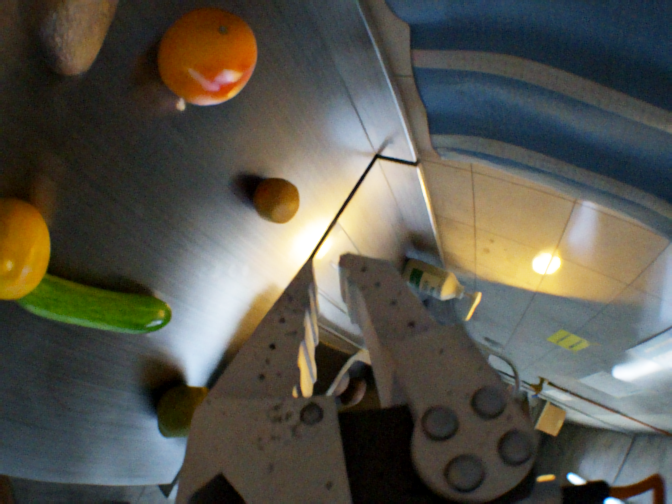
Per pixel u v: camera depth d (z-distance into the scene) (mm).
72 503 891
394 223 598
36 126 134
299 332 81
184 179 250
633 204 171
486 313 888
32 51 109
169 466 326
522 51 144
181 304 288
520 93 165
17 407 155
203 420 52
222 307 333
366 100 368
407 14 163
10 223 103
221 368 360
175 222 257
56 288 162
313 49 303
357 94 366
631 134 128
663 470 707
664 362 423
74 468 207
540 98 157
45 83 127
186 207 261
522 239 460
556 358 867
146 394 277
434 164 435
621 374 636
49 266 172
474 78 180
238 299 349
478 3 129
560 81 138
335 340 577
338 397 671
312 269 109
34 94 124
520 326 812
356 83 348
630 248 300
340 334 584
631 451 1113
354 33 275
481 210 465
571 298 507
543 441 3004
